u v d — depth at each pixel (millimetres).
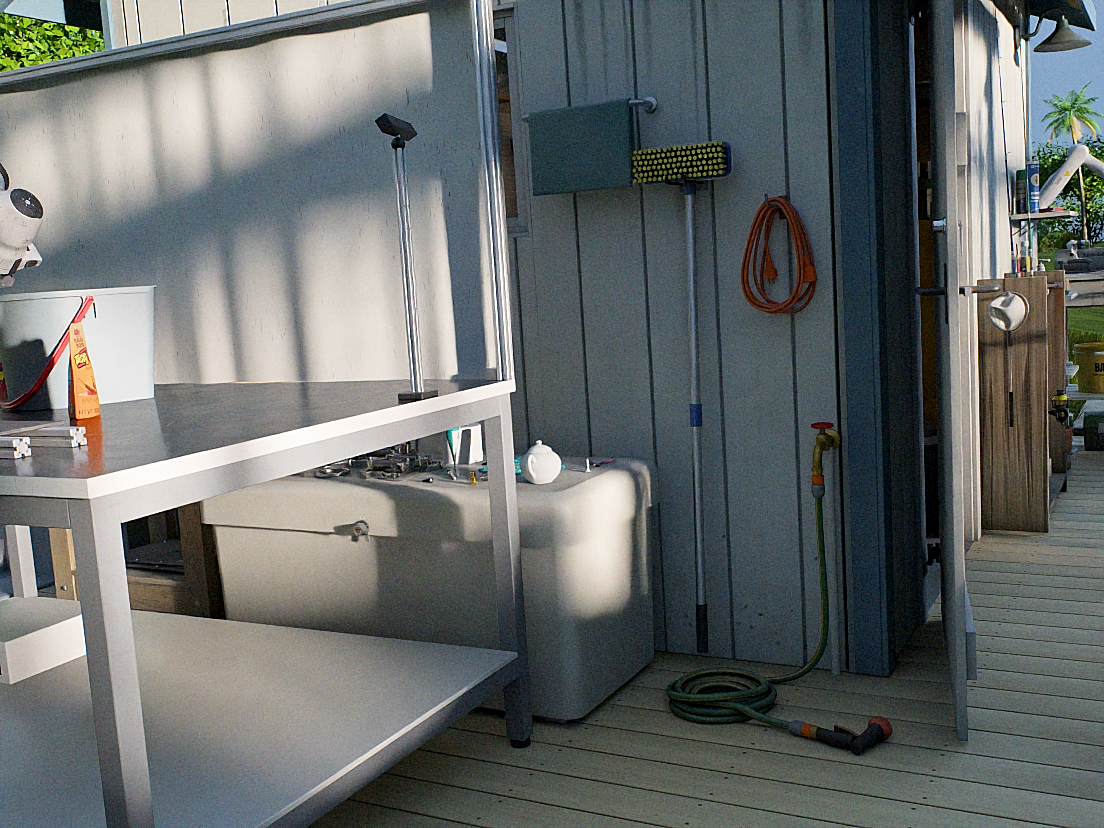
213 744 2210
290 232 2847
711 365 3084
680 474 3173
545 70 3197
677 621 3240
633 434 3224
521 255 3316
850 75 2790
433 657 2633
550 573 2716
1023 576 3774
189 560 3403
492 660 2587
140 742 1645
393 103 2665
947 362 2525
